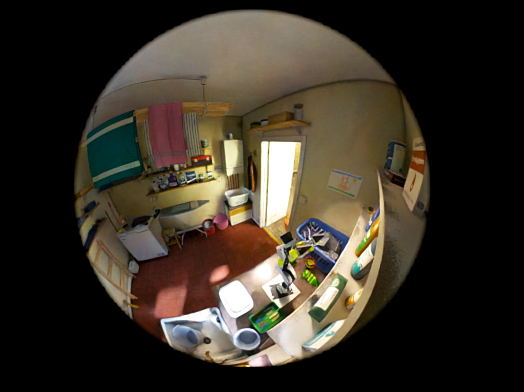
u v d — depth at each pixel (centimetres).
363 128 51.3
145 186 152.7
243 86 83.5
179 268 144.0
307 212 121.8
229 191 251.5
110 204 106.0
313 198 110.7
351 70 29.7
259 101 125.4
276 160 194.7
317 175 100.5
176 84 57.6
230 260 171.3
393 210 9.3
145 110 39.6
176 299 92.5
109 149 31.6
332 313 14.5
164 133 52.1
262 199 216.0
